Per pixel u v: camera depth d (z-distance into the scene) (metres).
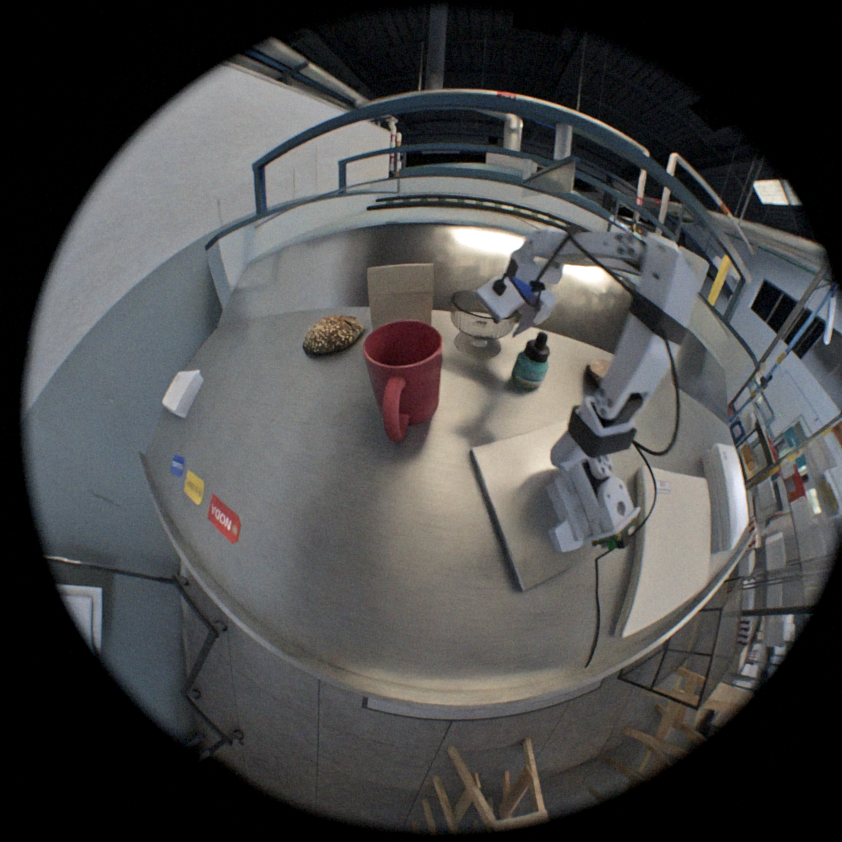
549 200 1.373
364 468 0.249
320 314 0.438
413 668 0.112
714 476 0.179
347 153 0.757
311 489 0.228
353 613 0.152
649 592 0.113
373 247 0.461
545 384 0.333
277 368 0.338
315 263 0.471
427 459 0.259
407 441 0.270
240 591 0.122
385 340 0.256
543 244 0.147
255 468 0.232
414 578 0.184
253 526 0.187
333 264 0.465
